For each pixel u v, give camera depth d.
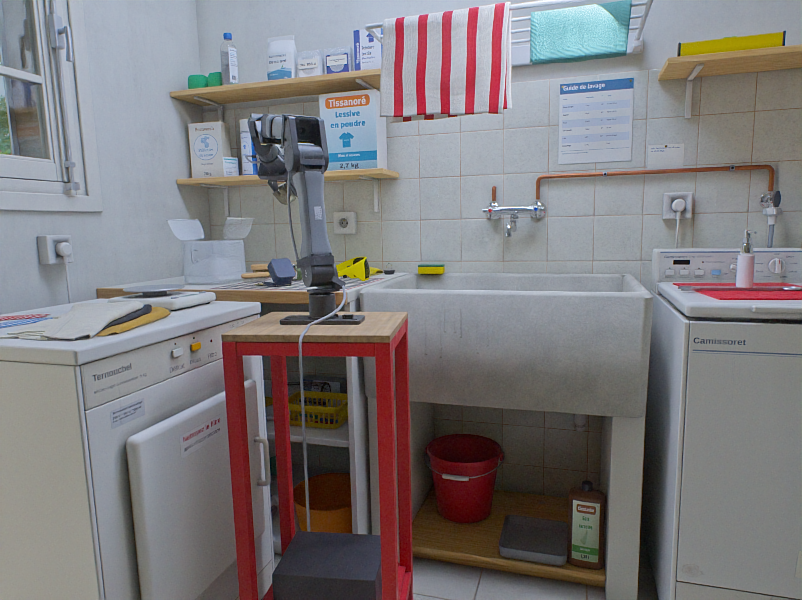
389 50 1.533
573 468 2.021
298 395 1.890
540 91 1.870
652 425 1.706
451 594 1.591
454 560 1.735
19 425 1.016
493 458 1.829
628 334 1.378
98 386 1.005
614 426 1.469
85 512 0.999
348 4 2.029
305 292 1.558
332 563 1.331
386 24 1.524
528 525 1.829
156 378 1.145
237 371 1.173
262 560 1.558
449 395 1.544
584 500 1.581
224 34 2.013
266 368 2.346
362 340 1.126
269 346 1.156
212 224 2.323
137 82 1.928
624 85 1.791
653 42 1.758
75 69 1.681
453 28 1.475
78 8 1.682
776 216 1.675
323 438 1.673
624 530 1.501
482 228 1.994
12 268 1.515
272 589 1.398
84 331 1.044
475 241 2.008
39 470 1.018
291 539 1.514
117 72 1.844
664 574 1.432
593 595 1.573
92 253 1.765
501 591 1.599
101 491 1.017
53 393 0.980
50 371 0.975
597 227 1.879
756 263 1.626
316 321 1.183
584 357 1.419
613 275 1.857
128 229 1.904
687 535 1.317
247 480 1.222
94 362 0.996
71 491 1.001
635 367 1.386
